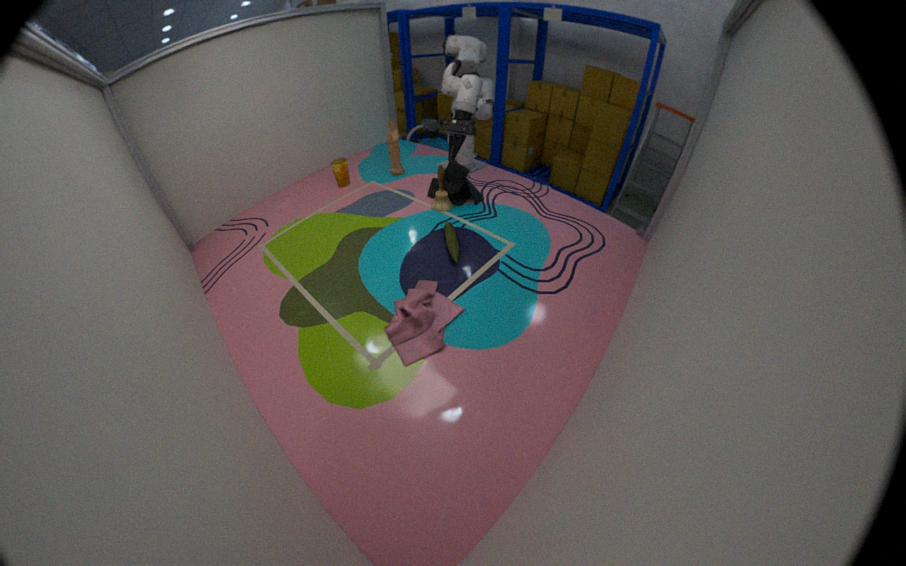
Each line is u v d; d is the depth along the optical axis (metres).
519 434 0.495
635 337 0.382
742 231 0.143
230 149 0.895
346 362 0.610
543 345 0.611
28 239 0.081
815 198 0.052
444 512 0.417
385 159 1.296
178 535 0.112
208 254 0.919
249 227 1.003
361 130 1.320
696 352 0.157
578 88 2.475
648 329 0.330
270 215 1.042
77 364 0.111
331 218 0.975
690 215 0.357
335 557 0.287
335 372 0.596
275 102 0.914
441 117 3.499
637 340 0.360
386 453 0.487
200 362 0.396
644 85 1.342
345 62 1.004
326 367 0.604
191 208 0.898
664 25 1.286
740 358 0.097
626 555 0.090
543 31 2.048
